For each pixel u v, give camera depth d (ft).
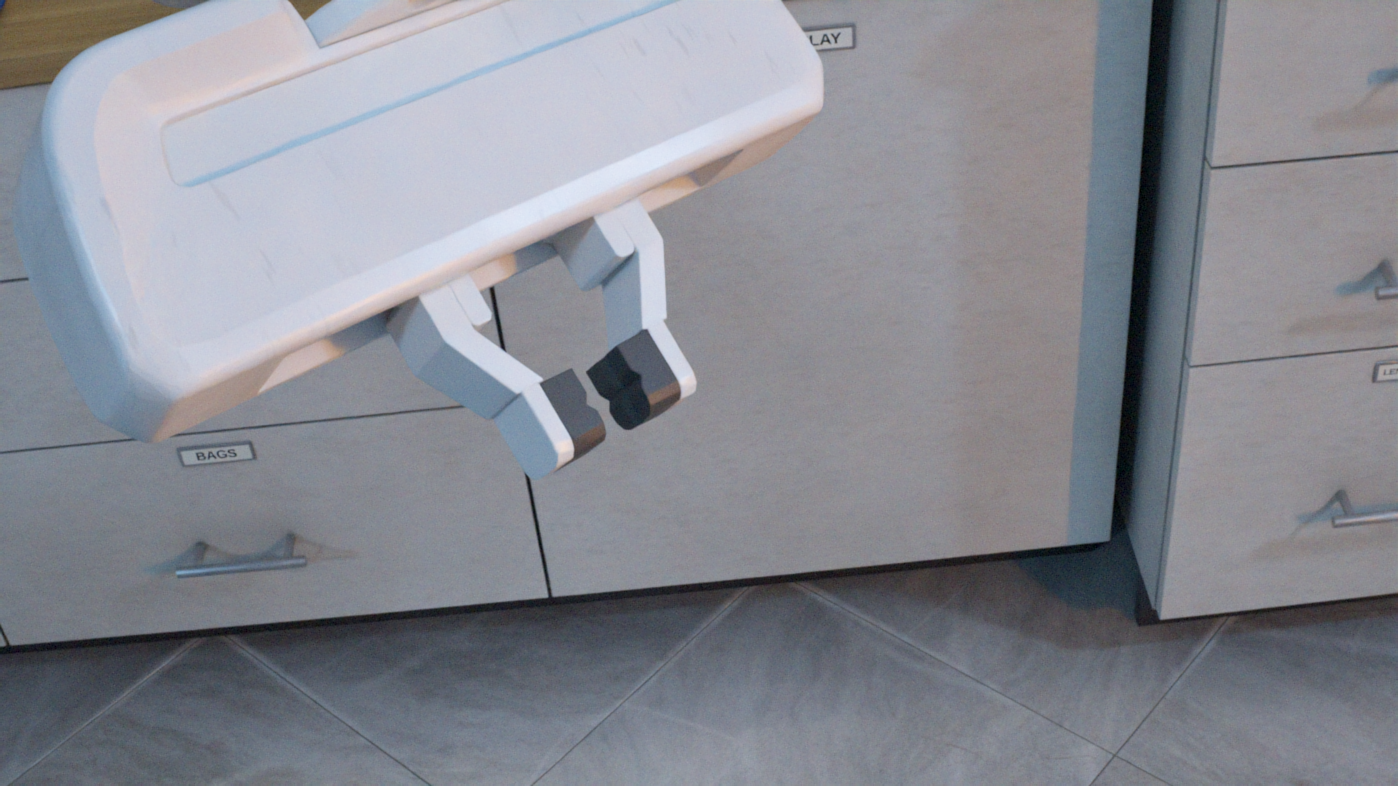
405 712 6.571
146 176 1.230
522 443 1.370
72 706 6.717
